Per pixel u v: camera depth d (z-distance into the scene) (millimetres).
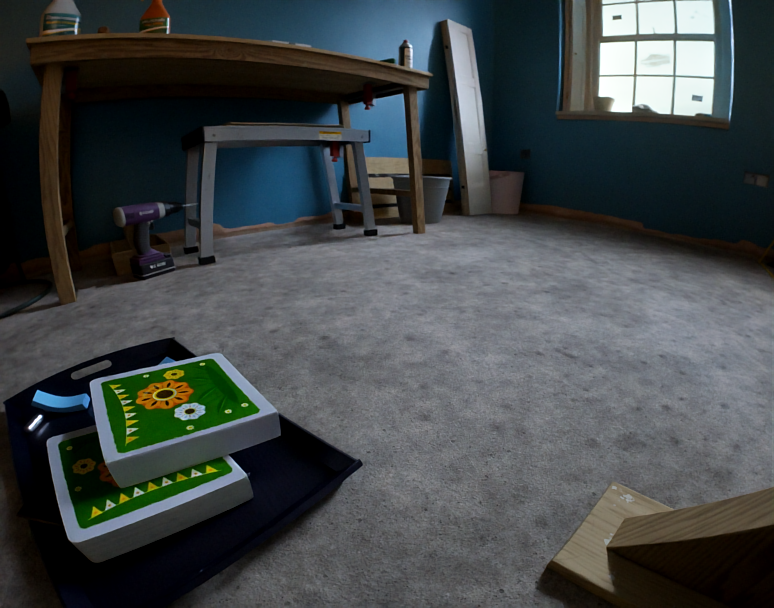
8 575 147
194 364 388
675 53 1553
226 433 290
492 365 536
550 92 1967
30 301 728
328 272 980
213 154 945
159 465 250
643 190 1826
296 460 341
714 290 915
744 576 137
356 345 591
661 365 523
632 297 833
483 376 507
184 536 237
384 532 267
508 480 324
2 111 536
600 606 184
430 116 1985
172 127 1149
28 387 371
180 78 973
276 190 1573
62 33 466
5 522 196
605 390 465
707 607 150
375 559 241
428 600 205
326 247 1275
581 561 215
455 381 495
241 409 317
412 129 1288
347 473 307
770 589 121
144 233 899
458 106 1891
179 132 1176
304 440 359
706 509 187
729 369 498
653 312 740
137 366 490
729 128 1340
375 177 1882
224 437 290
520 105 2152
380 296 808
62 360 493
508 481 322
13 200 851
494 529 268
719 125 1370
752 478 278
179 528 234
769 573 123
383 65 1047
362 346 588
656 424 388
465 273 986
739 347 571
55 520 204
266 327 648
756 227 1430
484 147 2109
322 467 334
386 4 1446
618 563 208
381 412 429
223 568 197
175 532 231
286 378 493
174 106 1114
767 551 126
